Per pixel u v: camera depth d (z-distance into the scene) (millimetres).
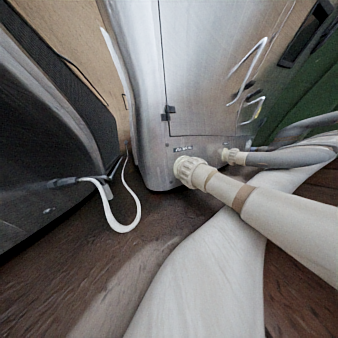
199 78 222
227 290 74
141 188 331
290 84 622
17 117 205
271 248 129
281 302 104
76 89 425
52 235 185
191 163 204
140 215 186
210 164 340
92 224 178
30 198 176
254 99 397
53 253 157
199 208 203
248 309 75
